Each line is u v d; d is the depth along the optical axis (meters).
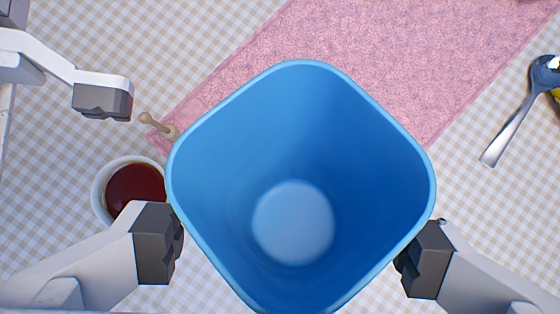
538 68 0.493
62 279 0.070
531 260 0.469
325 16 0.477
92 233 0.434
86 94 0.126
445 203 0.468
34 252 0.427
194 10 0.470
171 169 0.095
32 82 0.136
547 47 0.500
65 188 0.437
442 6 0.490
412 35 0.483
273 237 0.183
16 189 0.433
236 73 0.461
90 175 0.440
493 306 0.083
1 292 0.066
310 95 0.119
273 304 0.090
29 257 0.426
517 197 0.476
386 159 0.112
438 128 0.473
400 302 0.452
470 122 0.482
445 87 0.479
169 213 0.096
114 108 0.128
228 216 0.143
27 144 0.439
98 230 0.435
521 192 0.477
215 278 0.439
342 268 0.113
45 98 0.446
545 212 0.477
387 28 0.482
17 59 0.120
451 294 0.093
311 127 0.138
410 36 0.483
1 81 0.136
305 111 0.128
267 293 0.100
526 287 0.079
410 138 0.096
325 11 0.478
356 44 0.477
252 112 0.115
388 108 0.471
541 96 0.492
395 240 0.092
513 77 0.492
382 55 0.478
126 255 0.087
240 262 0.108
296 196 0.190
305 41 0.472
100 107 0.127
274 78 0.108
